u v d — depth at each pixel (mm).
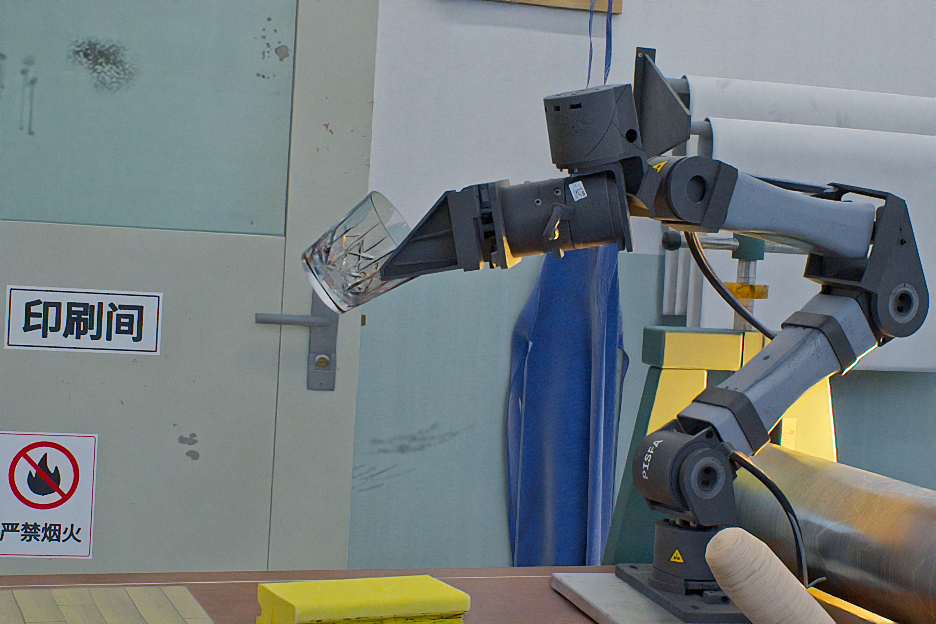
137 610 1403
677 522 1504
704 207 1459
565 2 3048
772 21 3214
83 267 2671
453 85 3007
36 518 2683
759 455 1686
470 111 3021
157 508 2719
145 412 2705
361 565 3015
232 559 2747
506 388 3084
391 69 2966
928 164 3120
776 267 3030
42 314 2664
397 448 3022
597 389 2983
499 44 3030
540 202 1412
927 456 3405
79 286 2672
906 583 1393
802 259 3046
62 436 2682
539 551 3102
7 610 1378
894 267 1555
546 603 1524
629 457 1756
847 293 1583
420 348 3022
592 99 1391
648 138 3094
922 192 3122
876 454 3364
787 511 1505
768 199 1489
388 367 3005
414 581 1389
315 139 2727
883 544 1430
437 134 3003
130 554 2716
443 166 3012
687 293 3082
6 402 2663
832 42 3261
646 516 1745
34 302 2660
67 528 2694
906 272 1563
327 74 2723
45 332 2667
